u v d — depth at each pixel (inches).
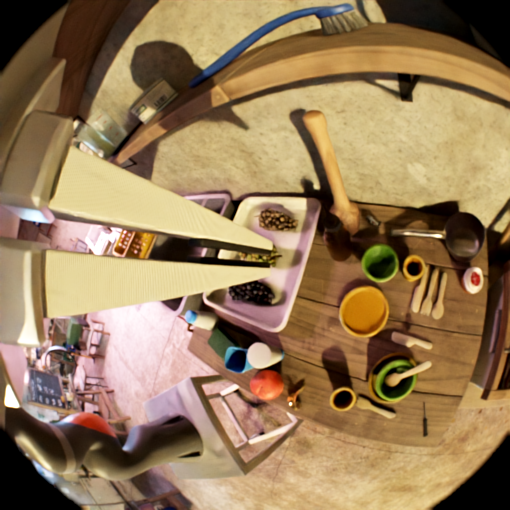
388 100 9.41
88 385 91.30
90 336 85.46
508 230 8.00
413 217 17.76
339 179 14.95
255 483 29.83
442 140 9.23
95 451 6.86
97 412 60.67
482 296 10.14
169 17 6.31
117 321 96.41
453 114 6.60
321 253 22.07
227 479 33.12
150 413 23.62
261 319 22.06
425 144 10.74
